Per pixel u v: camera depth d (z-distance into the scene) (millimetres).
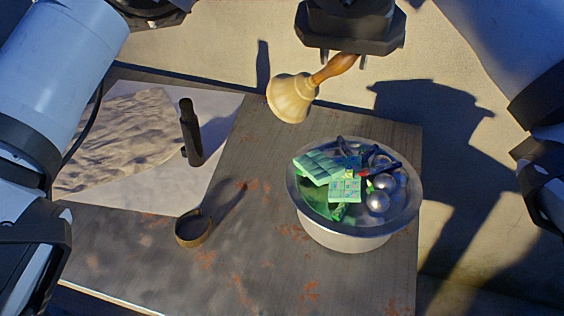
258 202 854
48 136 255
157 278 719
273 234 793
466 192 1232
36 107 245
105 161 939
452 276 1545
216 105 1116
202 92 1162
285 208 843
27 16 257
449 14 247
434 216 1348
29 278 209
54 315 1440
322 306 685
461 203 1269
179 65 1232
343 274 731
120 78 1210
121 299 688
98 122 1048
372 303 690
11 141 231
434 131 1114
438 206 1310
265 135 1022
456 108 1044
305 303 688
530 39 216
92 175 904
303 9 418
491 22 226
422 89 1037
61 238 220
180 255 755
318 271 734
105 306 1245
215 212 832
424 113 1084
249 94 1160
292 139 1012
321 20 385
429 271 1569
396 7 406
